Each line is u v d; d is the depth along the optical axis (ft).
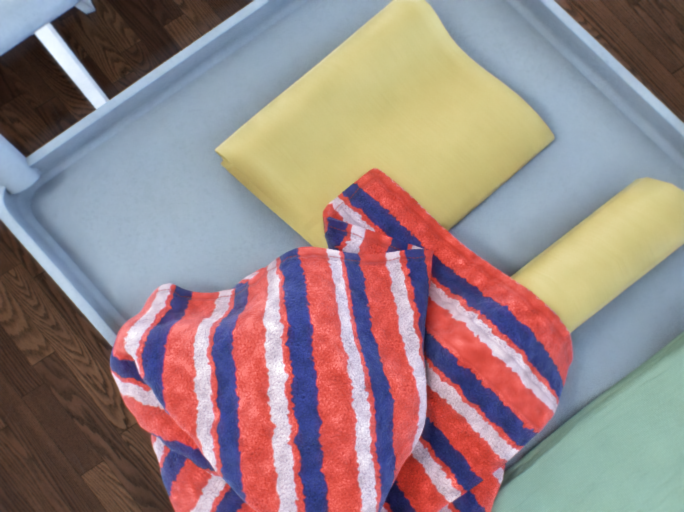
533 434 1.441
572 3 4.685
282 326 1.338
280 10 1.731
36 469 4.317
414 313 1.484
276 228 1.666
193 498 1.437
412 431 1.394
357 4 1.742
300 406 1.290
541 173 1.673
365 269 1.514
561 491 1.545
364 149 1.622
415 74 1.637
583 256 1.461
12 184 1.598
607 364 1.607
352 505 1.304
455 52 1.650
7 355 4.420
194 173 1.688
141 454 4.319
